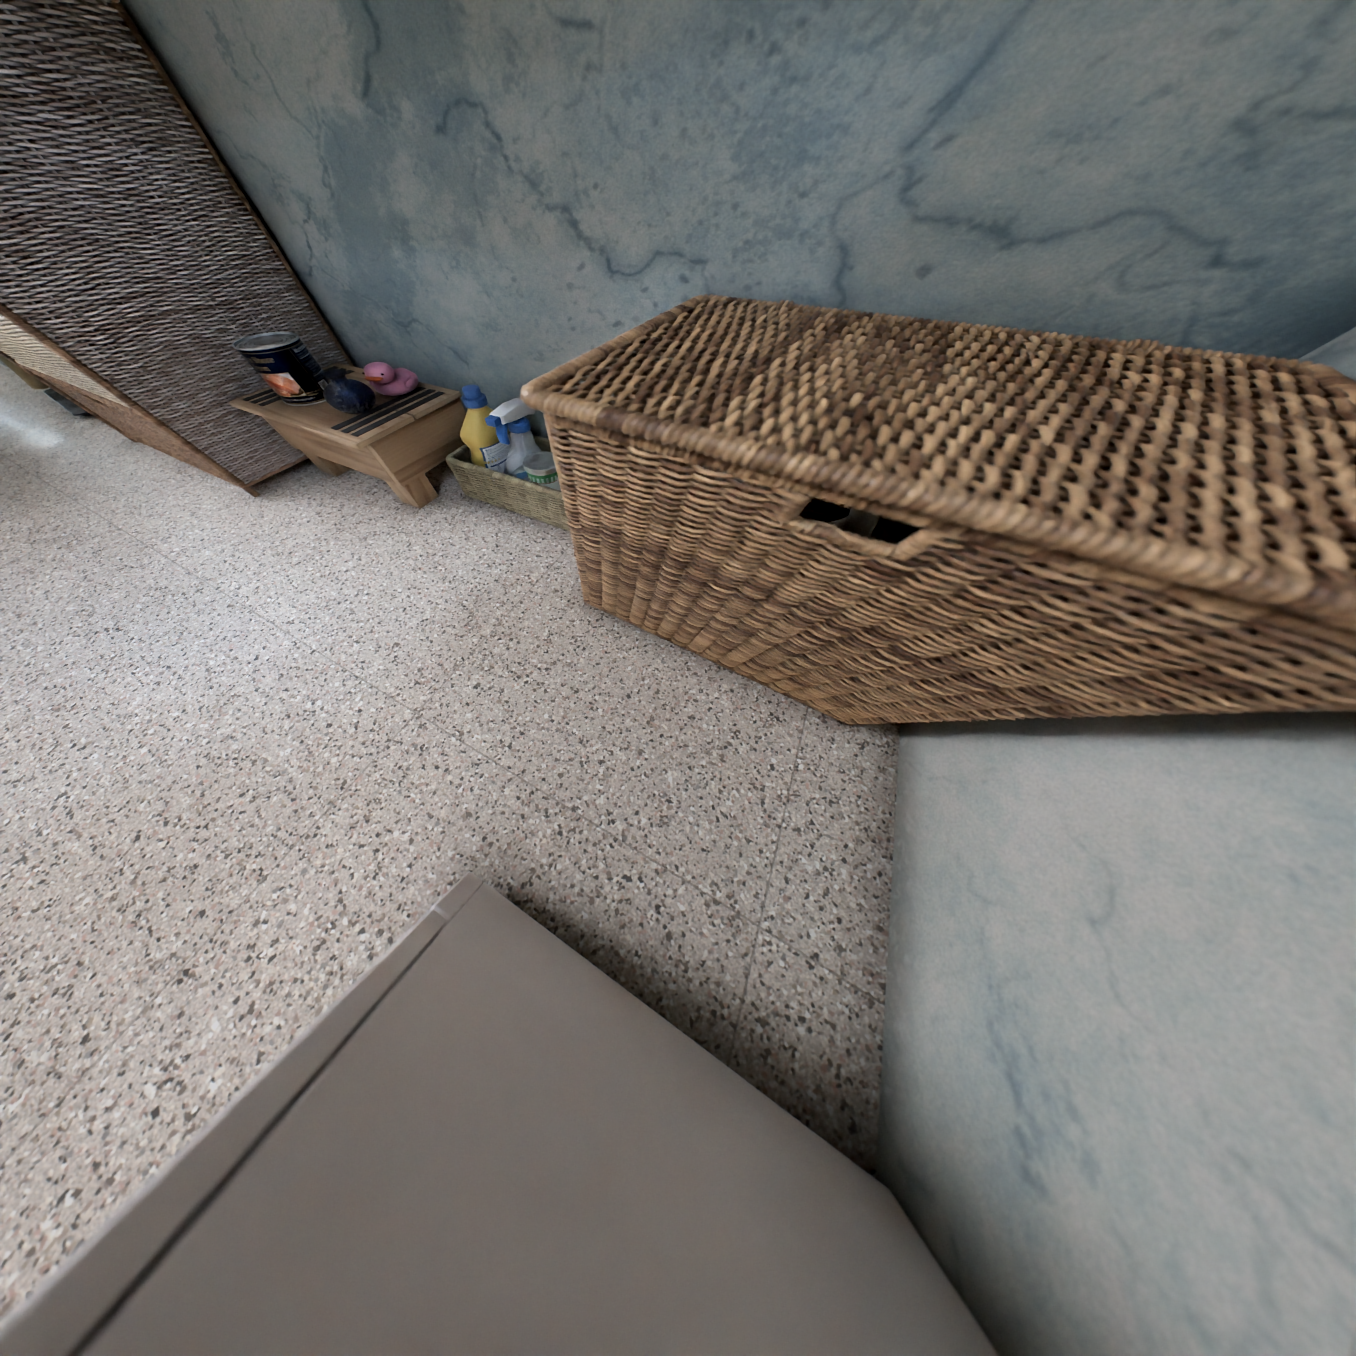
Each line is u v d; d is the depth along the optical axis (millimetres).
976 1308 187
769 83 273
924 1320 169
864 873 356
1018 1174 196
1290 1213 136
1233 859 185
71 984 315
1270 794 185
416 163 426
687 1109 213
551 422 248
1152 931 197
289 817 393
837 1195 210
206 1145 110
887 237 309
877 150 276
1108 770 247
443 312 590
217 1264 93
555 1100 178
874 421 200
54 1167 257
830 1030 292
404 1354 94
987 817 302
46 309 469
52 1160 259
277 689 489
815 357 269
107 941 332
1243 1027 161
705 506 249
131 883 358
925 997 277
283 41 387
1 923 341
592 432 234
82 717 468
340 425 581
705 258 378
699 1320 129
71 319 488
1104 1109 183
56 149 426
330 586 608
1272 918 168
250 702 478
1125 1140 173
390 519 720
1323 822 169
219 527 711
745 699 471
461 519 717
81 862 370
